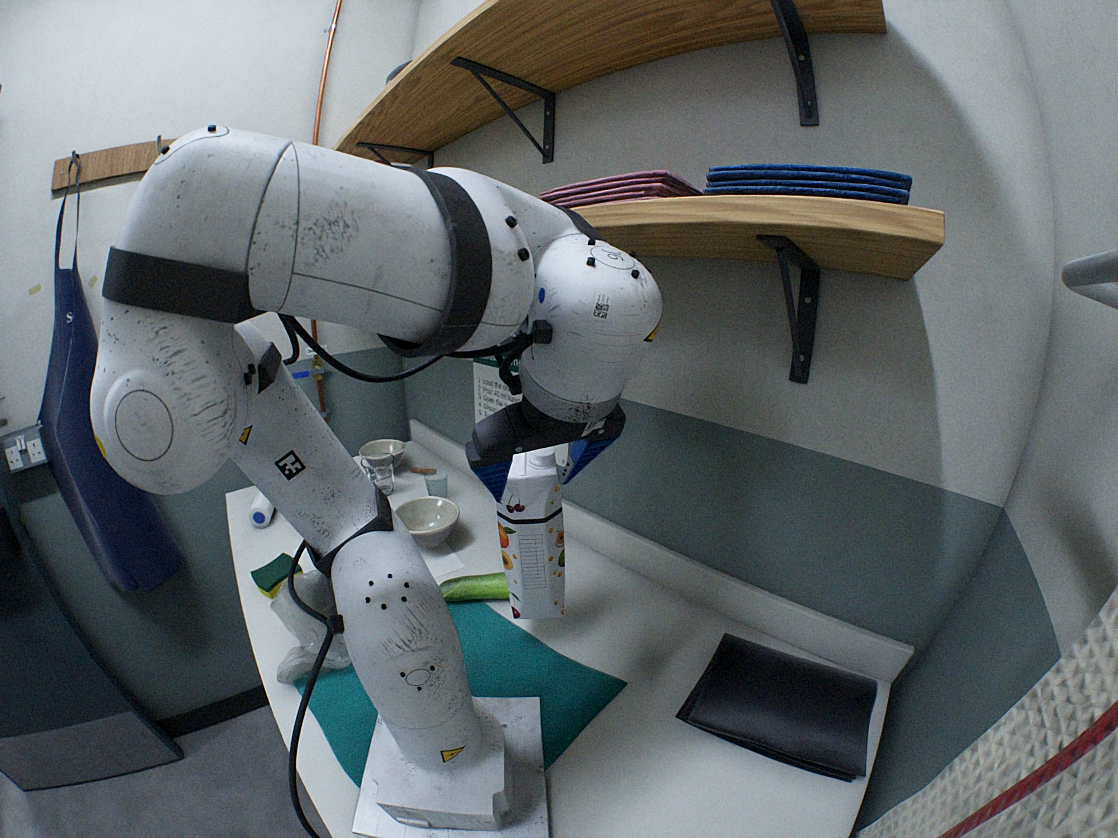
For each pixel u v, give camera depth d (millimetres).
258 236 109
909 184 166
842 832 178
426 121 658
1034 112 114
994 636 174
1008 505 238
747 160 398
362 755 302
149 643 629
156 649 645
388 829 218
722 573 547
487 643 499
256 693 919
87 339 446
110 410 85
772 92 343
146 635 624
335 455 274
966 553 287
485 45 399
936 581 317
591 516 711
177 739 633
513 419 302
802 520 451
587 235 242
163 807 359
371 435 1157
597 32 369
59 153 249
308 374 913
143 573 574
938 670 255
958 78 171
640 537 648
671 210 250
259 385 186
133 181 457
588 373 234
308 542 275
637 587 621
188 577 751
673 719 377
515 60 447
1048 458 172
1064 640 76
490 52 420
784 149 361
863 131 286
